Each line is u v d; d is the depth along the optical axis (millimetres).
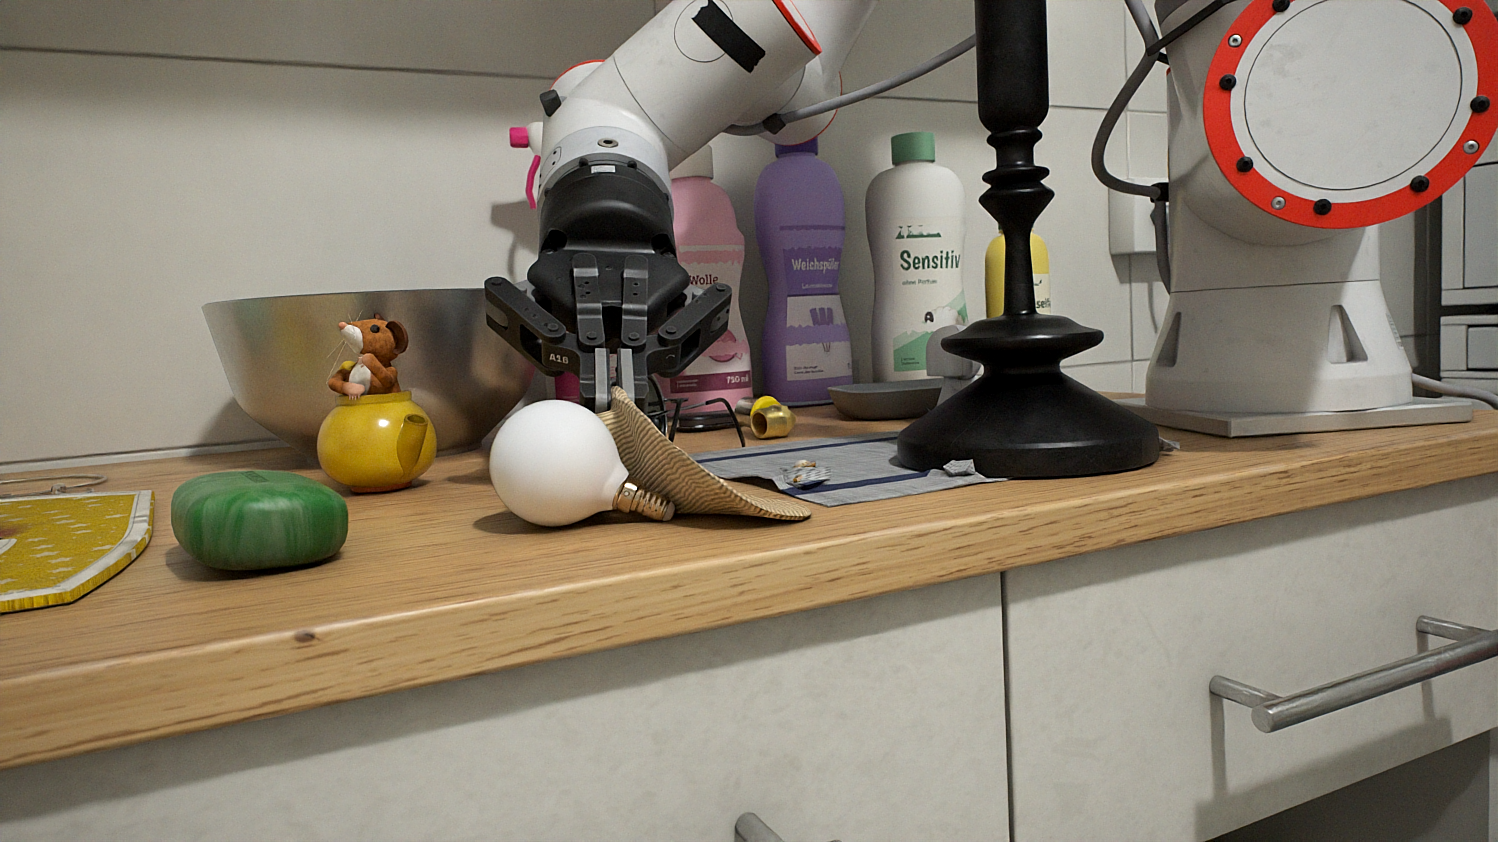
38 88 737
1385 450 501
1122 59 1200
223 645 277
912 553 377
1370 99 432
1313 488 478
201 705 275
